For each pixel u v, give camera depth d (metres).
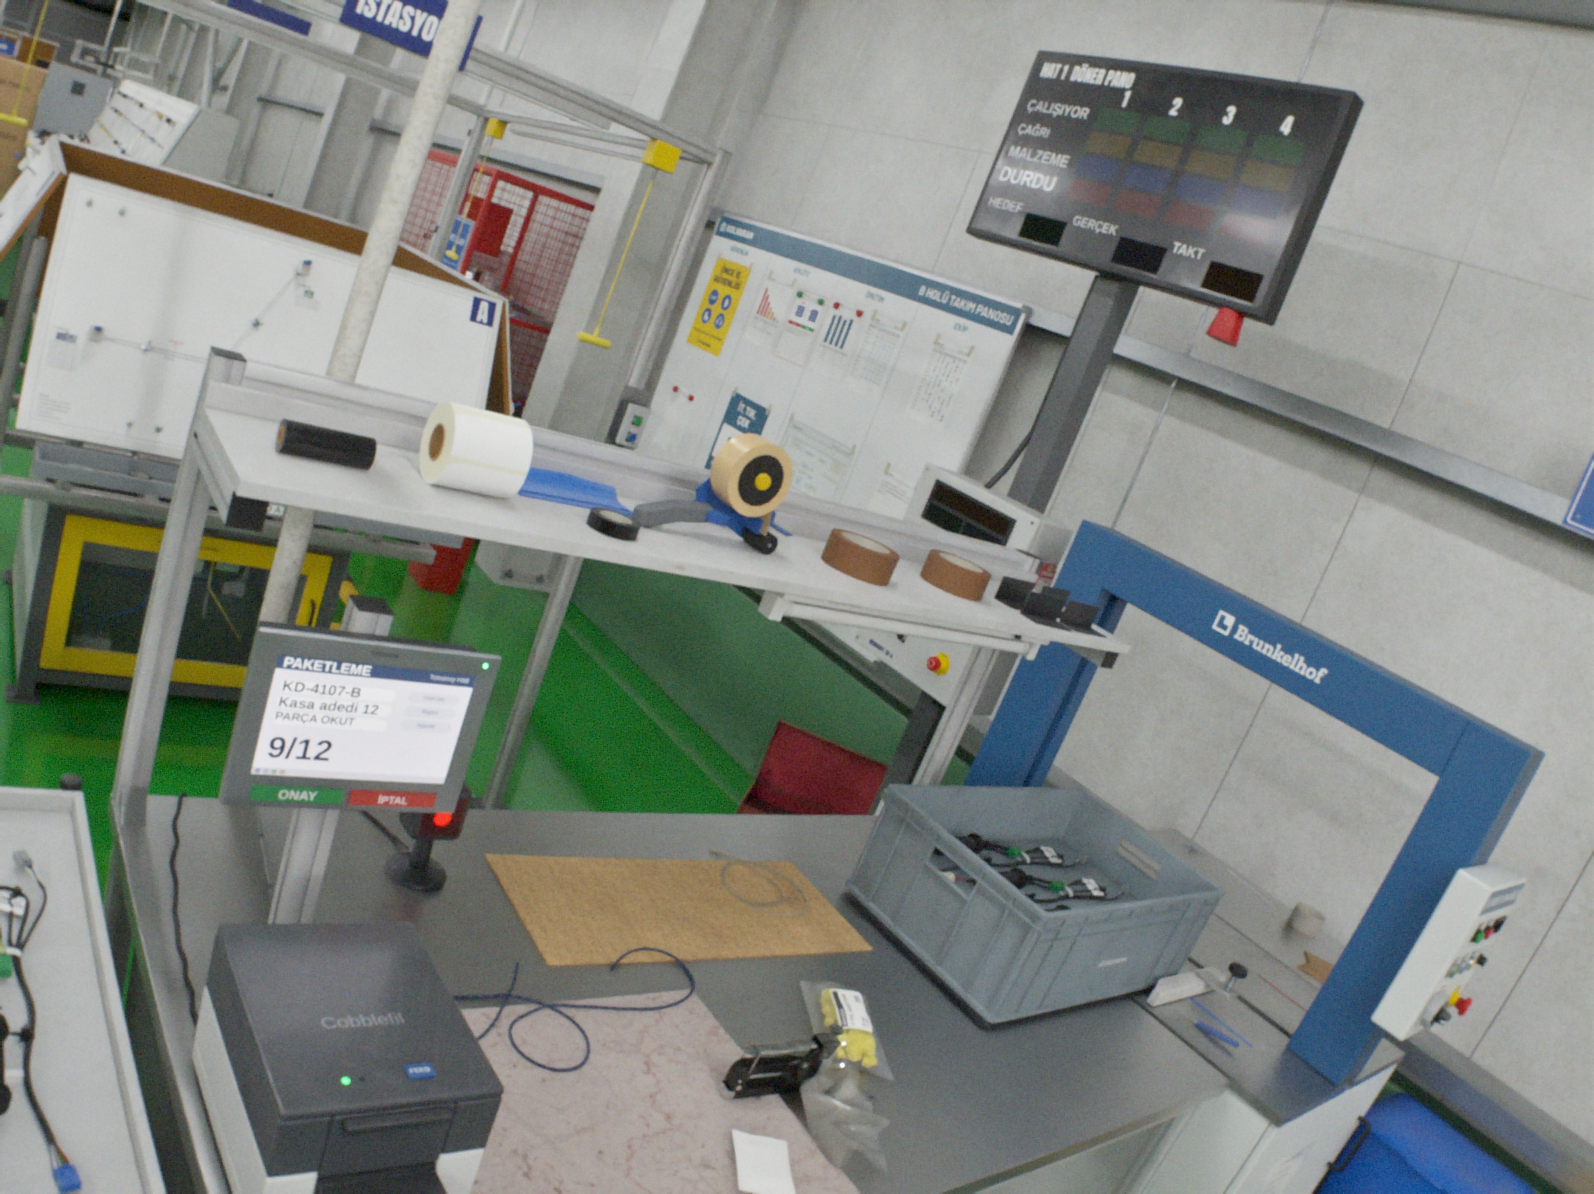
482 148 7.490
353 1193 0.904
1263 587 3.199
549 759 4.019
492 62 2.568
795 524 1.882
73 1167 0.871
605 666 5.111
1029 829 2.314
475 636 4.835
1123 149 2.749
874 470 4.196
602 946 1.576
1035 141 2.969
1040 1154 1.482
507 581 5.612
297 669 1.073
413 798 1.212
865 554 1.732
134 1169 0.913
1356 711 2.053
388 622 1.169
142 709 1.368
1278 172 2.420
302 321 2.794
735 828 2.108
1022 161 2.995
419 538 2.952
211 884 1.346
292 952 1.033
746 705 4.650
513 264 6.677
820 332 4.526
